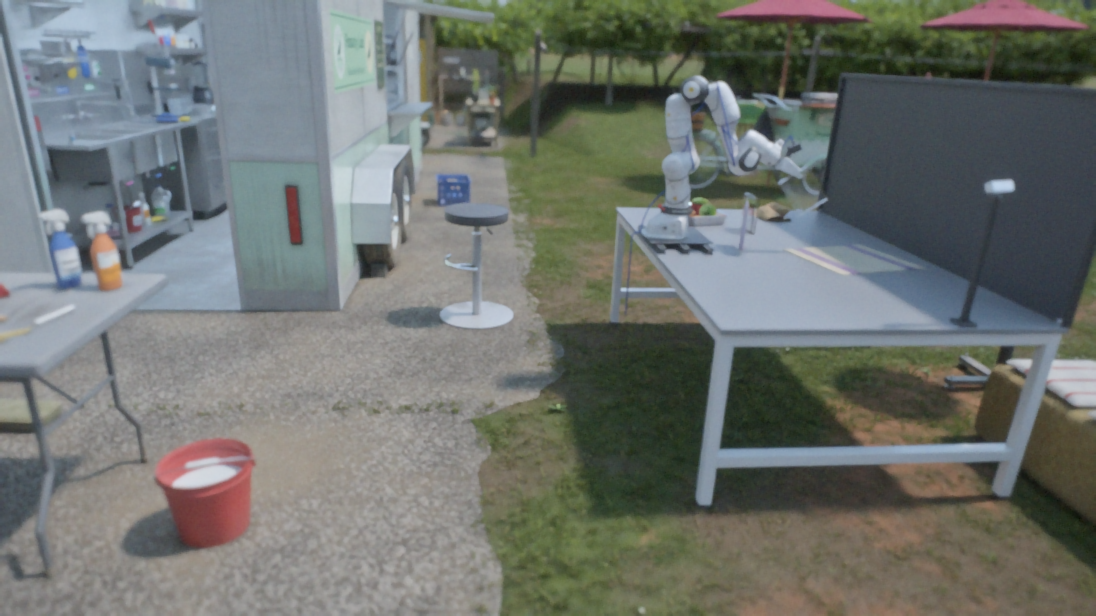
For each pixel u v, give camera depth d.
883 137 3.432
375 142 5.509
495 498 2.497
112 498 2.412
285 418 2.972
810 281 2.744
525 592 2.061
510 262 5.314
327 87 3.852
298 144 3.851
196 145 5.933
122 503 2.388
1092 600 2.122
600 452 2.813
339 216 4.181
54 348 1.836
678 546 2.287
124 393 3.130
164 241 5.502
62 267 2.245
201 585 2.042
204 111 6.152
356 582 2.076
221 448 2.341
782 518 2.440
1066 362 2.861
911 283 2.769
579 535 2.321
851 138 3.729
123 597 1.987
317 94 3.761
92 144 4.274
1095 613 2.071
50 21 4.727
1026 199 2.531
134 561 2.125
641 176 9.401
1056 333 2.347
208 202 6.121
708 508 2.487
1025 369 2.806
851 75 3.701
